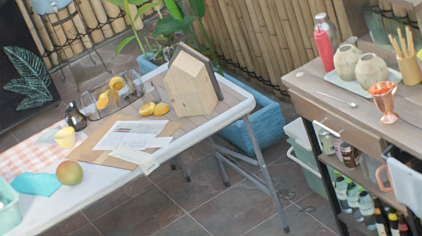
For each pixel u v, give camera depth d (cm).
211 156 553.6
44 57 716.7
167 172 554.5
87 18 723.4
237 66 615.4
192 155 561.1
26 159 456.3
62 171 416.9
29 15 706.2
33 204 420.1
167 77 431.2
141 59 639.0
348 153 410.3
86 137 455.3
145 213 527.0
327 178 439.1
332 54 406.2
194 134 426.2
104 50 725.6
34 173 441.3
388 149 357.5
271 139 541.0
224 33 604.9
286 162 524.0
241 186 518.9
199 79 429.2
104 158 432.1
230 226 492.3
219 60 640.0
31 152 460.5
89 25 726.1
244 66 605.9
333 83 400.3
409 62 374.0
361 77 382.4
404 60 373.9
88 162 434.2
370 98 380.5
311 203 486.4
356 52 392.8
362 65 381.3
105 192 415.4
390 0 377.2
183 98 434.9
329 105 388.5
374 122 366.4
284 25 519.1
